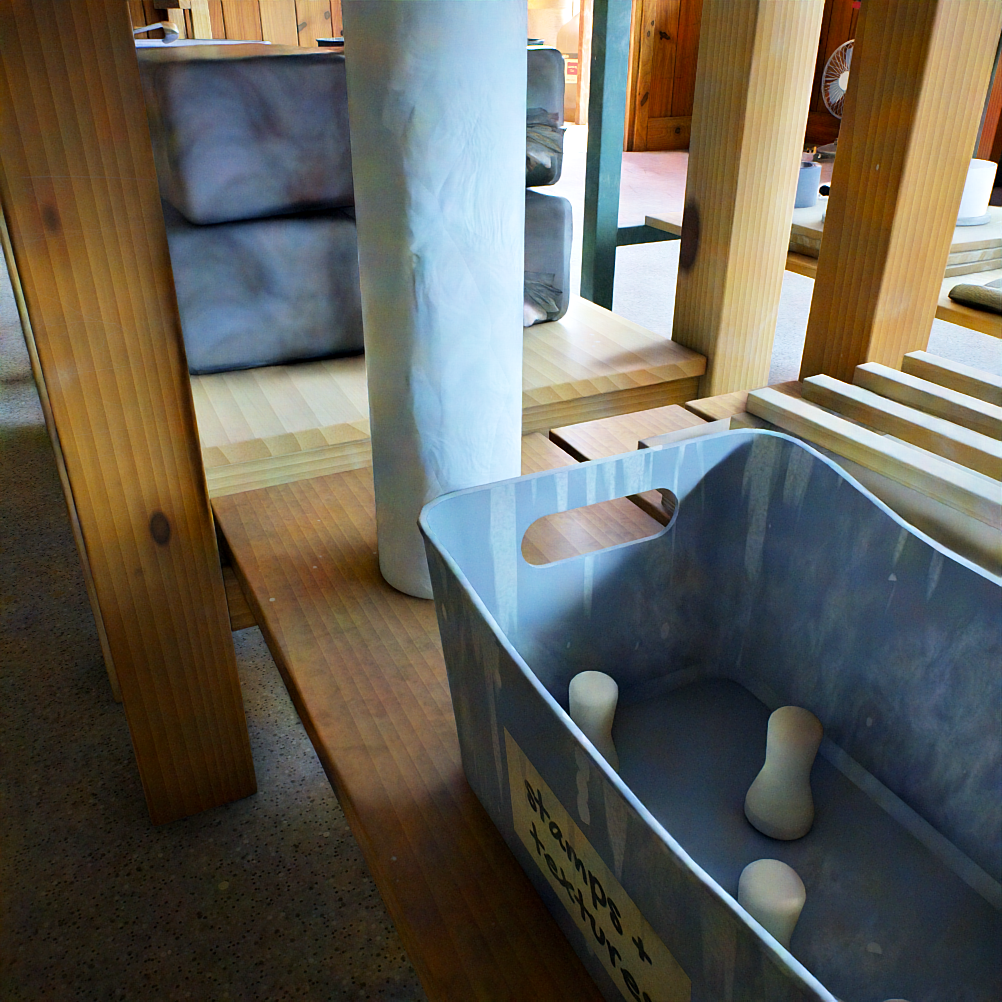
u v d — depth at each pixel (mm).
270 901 558
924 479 430
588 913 276
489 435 456
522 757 290
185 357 486
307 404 741
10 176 415
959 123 663
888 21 645
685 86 3588
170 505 516
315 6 2882
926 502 490
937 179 677
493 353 437
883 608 354
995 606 311
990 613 313
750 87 737
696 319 855
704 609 421
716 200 797
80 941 533
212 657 571
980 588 315
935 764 341
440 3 360
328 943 533
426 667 441
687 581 410
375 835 351
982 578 314
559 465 638
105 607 525
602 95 1293
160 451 500
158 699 566
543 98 861
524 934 313
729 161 772
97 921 545
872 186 686
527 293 908
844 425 475
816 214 1232
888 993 292
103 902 557
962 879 331
